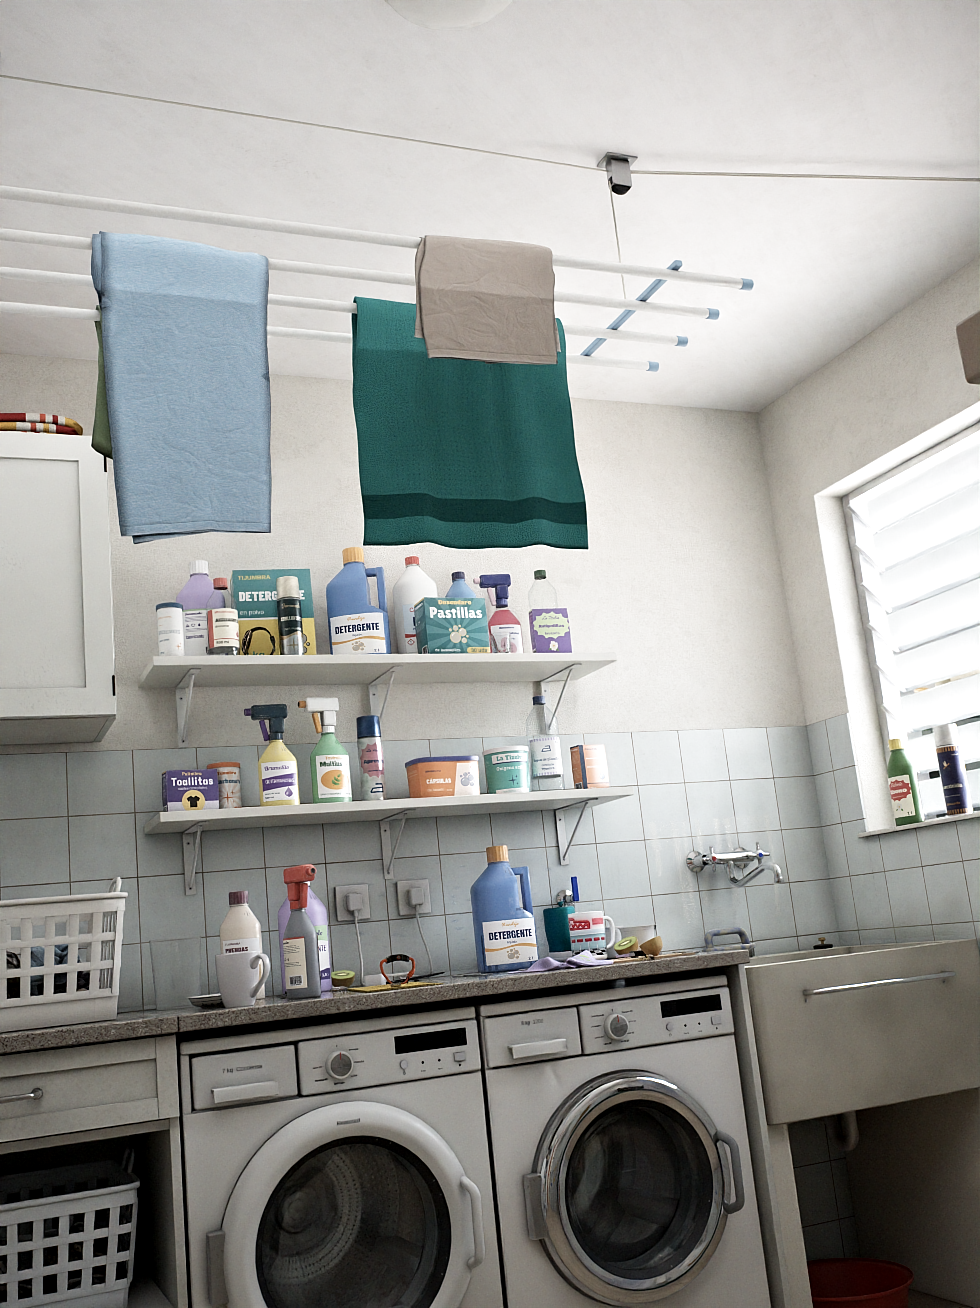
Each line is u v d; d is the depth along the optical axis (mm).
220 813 2876
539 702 3387
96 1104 2313
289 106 2379
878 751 3679
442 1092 2571
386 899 3223
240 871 3101
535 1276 2554
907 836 3443
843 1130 3549
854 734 3661
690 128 2570
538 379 2503
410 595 3325
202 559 3259
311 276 2982
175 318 2108
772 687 3836
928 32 2355
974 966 3134
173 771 2953
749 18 2270
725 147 2646
